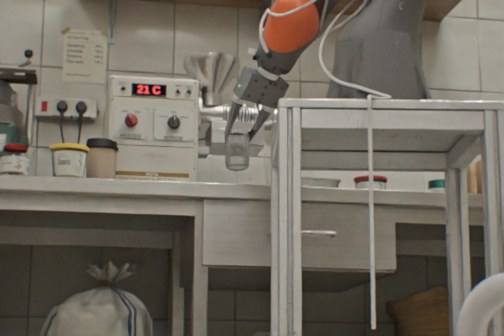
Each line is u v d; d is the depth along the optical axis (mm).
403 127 1948
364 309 3300
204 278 2651
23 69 2854
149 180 2896
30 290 3131
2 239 3113
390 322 3306
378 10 2113
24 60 3272
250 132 2829
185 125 2945
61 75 3283
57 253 3167
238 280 2944
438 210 2801
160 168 2909
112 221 3029
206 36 3394
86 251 3184
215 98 3065
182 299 3139
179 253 3166
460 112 1957
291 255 1897
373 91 1999
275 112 3092
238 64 3091
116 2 3359
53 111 3214
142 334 2745
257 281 2967
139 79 2952
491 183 1928
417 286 3346
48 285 3143
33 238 3130
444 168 2284
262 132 3013
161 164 2912
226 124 3006
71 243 3147
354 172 3388
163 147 2923
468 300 779
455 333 2207
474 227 3104
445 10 3447
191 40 3382
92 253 3186
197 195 2646
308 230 2705
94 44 3320
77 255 3176
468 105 1958
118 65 3322
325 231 2676
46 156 3222
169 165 2916
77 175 2672
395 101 1956
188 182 2650
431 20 3539
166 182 2639
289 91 3406
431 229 3145
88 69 3300
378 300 3314
